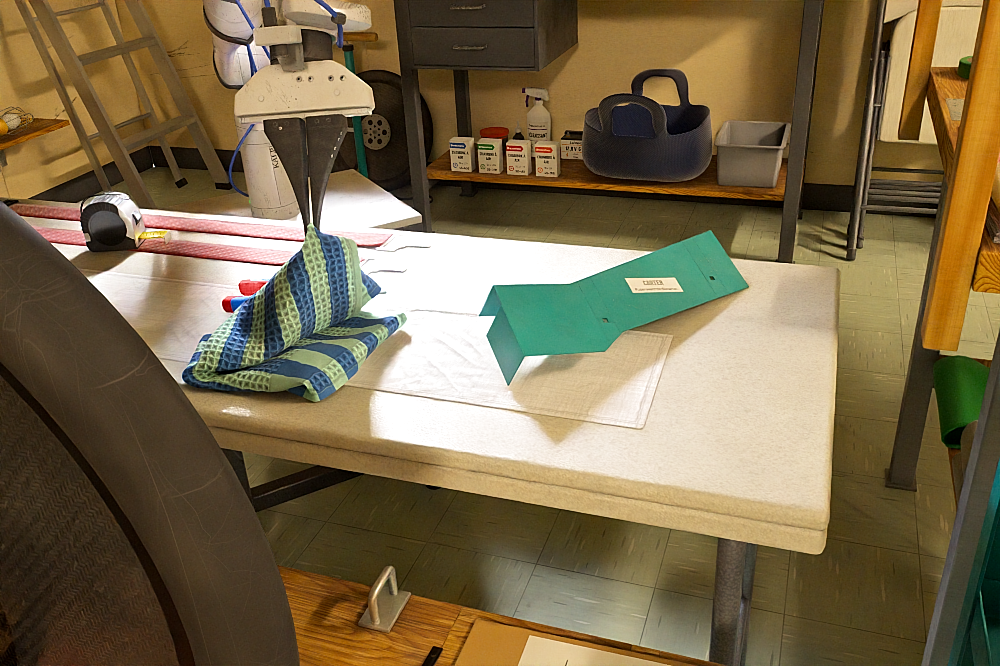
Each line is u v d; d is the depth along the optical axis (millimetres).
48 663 433
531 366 946
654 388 895
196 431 349
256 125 1616
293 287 936
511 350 902
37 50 3578
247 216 1734
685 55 3241
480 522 1874
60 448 358
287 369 918
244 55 1563
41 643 427
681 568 1725
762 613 1615
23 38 3511
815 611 1612
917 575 1677
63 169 3766
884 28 2993
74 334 326
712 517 755
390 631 793
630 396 884
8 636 433
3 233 326
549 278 1140
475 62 2906
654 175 2957
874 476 1941
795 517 727
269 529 1889
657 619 1615
